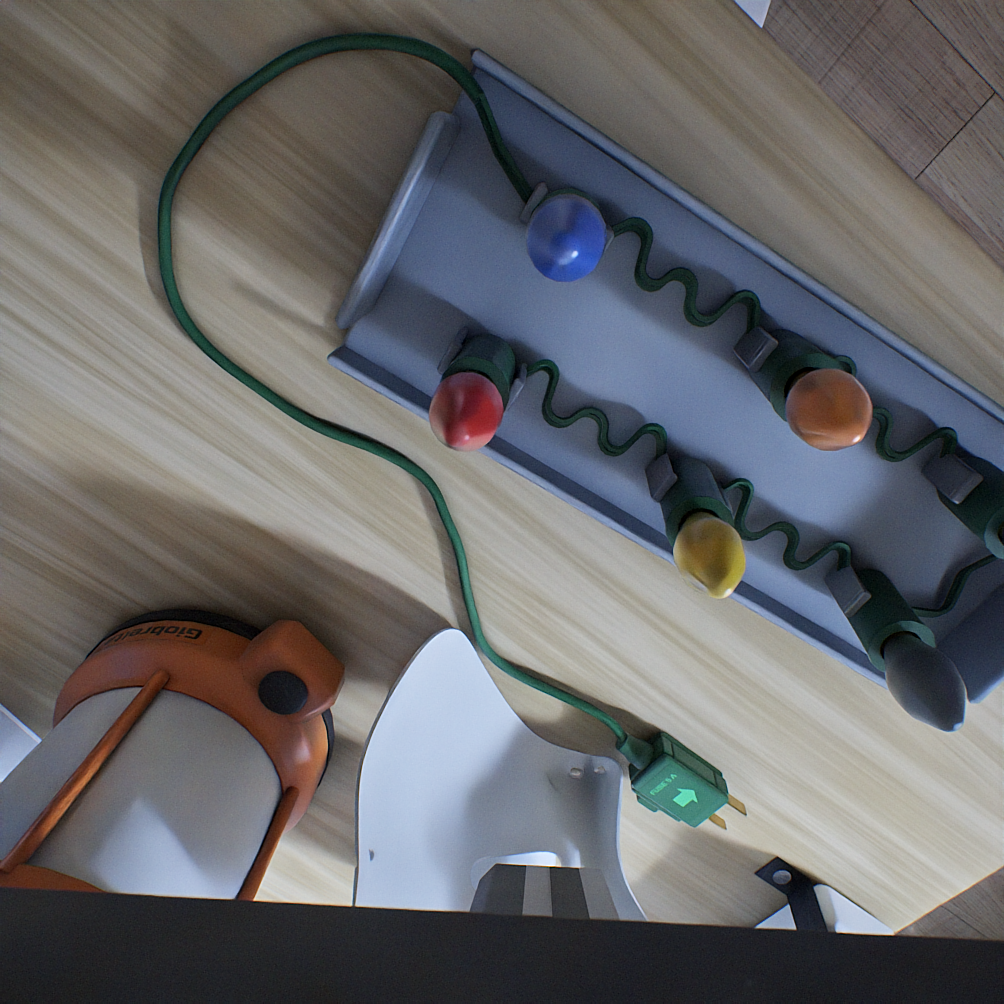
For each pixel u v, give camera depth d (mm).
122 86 246
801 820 359
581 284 257
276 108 245
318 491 303
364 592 322
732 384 268
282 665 302
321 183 254
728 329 260
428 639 298
